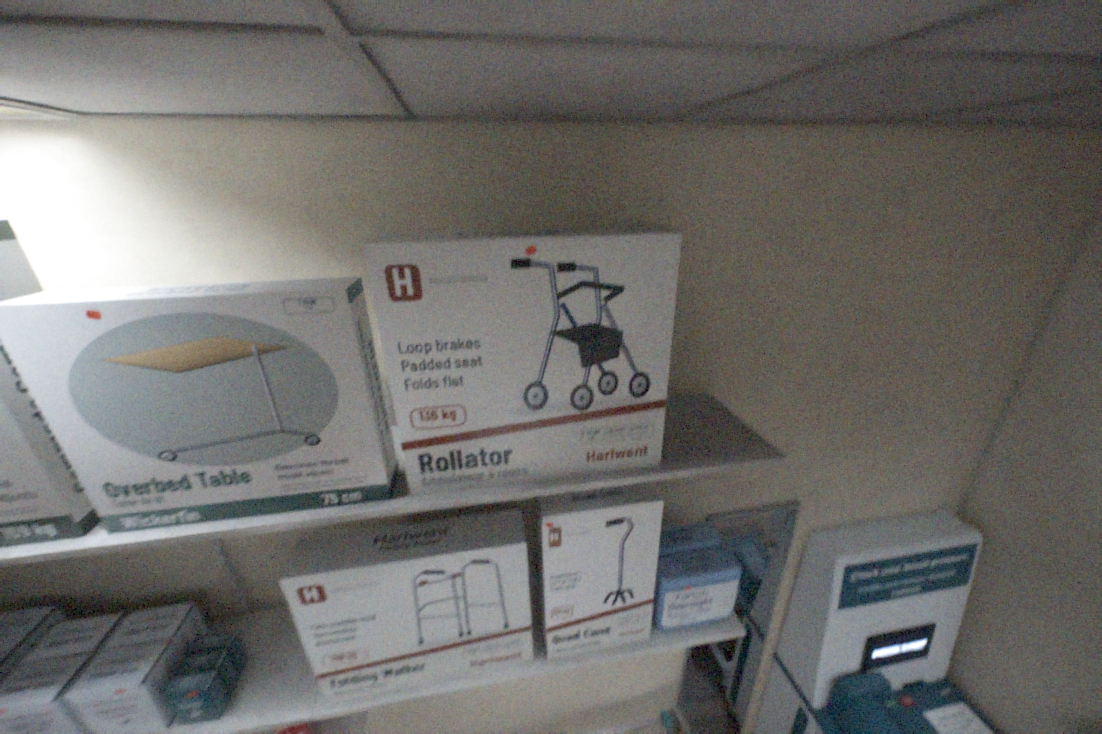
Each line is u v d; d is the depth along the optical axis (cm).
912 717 182.5
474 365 86.0
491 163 104.5
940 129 121.4
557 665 123.7
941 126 121.1
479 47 48.4
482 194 106.8
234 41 47.5
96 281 99.4
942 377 158.5
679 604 127.9
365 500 93.3
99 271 98.8
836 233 128.2
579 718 201.7
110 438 78.9
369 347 87.8
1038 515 163.6
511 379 88.5
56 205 92.7
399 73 61.8
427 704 178.4
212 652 115.8
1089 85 77.4
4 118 84.1
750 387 144.7
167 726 110.1
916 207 129.6
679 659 197.7
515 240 77.9
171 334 73.8
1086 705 155.1
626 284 84.8
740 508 166.3
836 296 136.8
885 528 179.3
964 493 187.5
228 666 117.0
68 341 71.6
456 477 95.5
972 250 139.2
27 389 77.5
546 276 81.5
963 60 57.0
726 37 48.8
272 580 140.5
